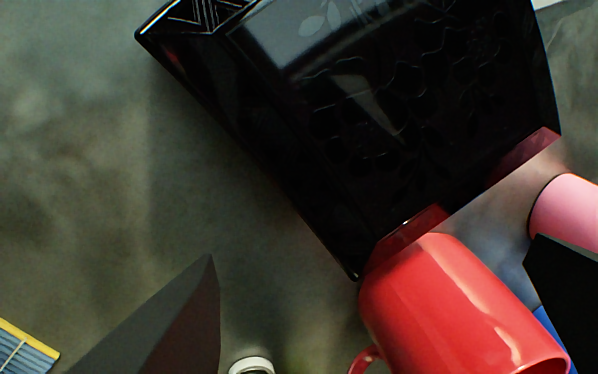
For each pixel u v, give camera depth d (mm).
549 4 83
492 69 66
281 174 85
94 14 83
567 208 151
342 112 73
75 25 84
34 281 153
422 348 148
